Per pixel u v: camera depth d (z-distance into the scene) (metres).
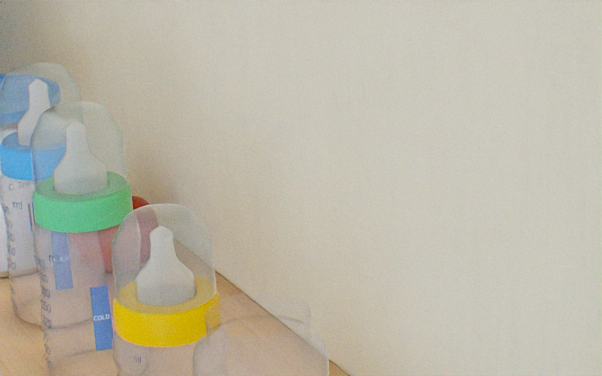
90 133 1.339
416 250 0.867
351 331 0.957
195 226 1.158
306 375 0.970
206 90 1.094
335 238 0.955
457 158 0.811
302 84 0.958
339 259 0.955
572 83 0.708
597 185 0.704
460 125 0.803
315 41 0.932
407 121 0.851
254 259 1.071
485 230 0.798
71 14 1.329
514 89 0.752
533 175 0.750
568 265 0.736
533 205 0.755
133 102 1.230
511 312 0.789
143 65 1.196
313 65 0.940
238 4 1.021
